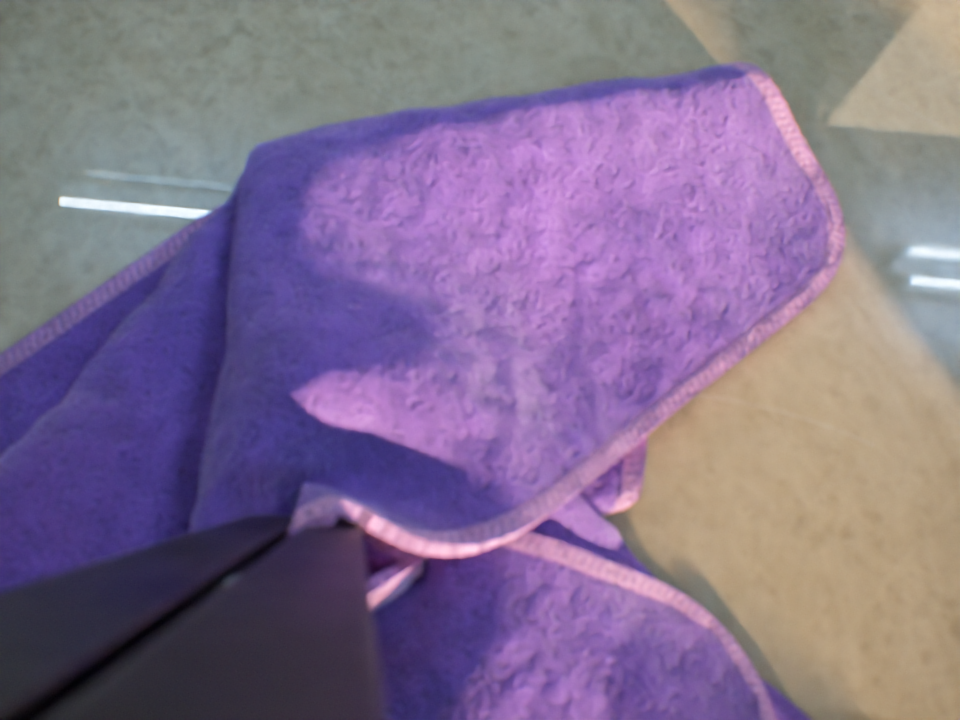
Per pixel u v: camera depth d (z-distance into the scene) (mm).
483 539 117
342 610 65
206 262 140
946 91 170
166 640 53
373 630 60
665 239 152
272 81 164
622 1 173
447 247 141
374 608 117
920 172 164
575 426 135
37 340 144
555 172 148
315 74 164
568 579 123
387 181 141
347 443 123
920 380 151
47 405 141
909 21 174
